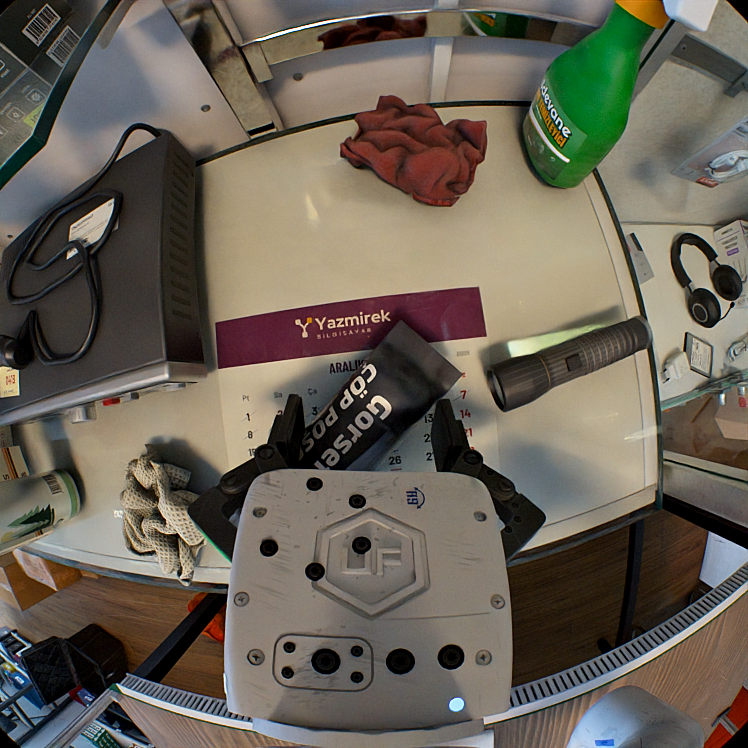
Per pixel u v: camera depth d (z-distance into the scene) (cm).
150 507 23.0
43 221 20.3
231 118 24.7
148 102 18.8
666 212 43.0
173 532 21.0
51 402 19.7
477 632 7.9
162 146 19.7
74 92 13.4
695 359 45.6
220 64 15.9
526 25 14.9
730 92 10.8
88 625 125.2
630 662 27.7
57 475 23.8
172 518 19.4
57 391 19.8
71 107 14.7
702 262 46.6
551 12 14.1
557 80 14.7
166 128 22.8
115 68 13.6
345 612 8.4
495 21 15.0
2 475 21.9
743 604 25.0
